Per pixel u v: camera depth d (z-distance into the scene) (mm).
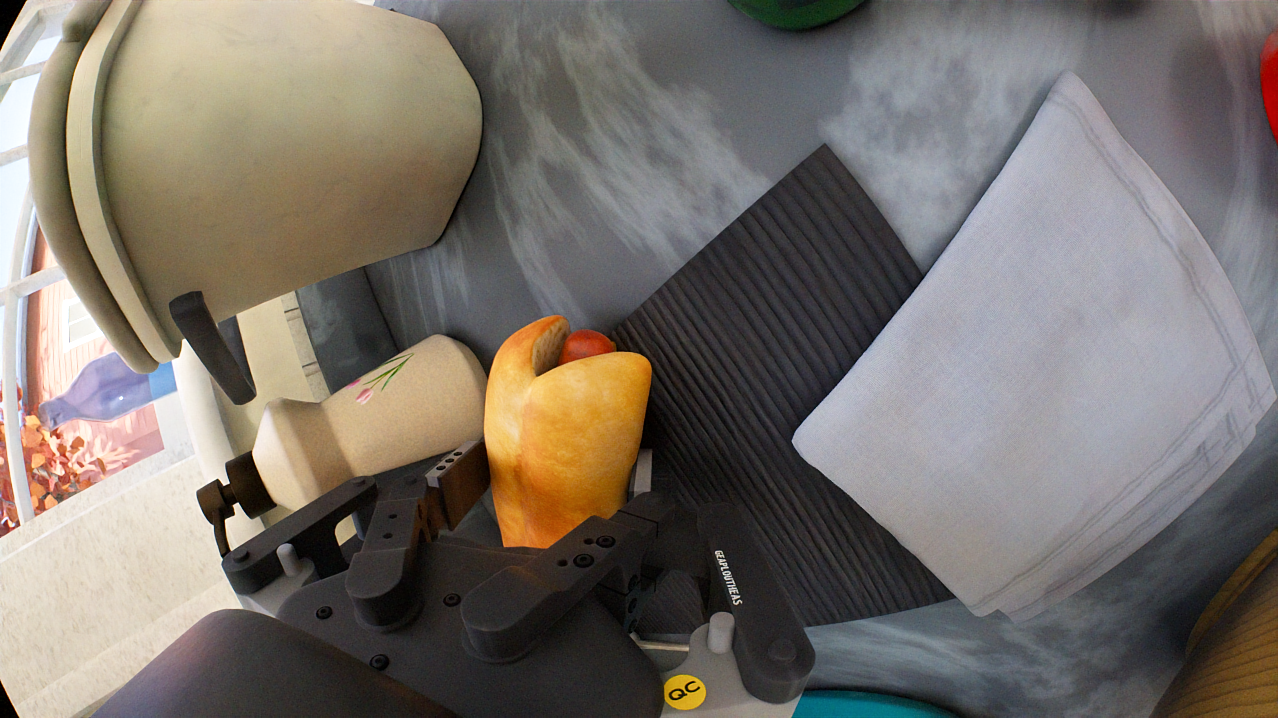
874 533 114
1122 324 53
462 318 212
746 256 110
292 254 116
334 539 80
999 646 95
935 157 74
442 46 138
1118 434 58
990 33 52
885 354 89
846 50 75
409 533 72
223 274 90
